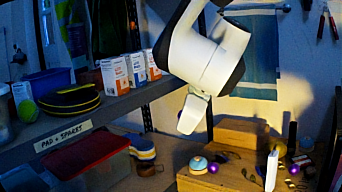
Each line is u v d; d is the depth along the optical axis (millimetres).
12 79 2881
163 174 1022
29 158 470
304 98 935
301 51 894
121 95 756
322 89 875
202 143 1255
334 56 807
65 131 553
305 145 839
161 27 1278
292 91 962
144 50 871
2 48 2688
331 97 856
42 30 2508
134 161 1151
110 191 927
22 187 679
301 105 951
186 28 415
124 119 1678
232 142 984
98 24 1319
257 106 1080
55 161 879
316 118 919
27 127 554
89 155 918
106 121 660
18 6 2462
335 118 802
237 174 797
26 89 612
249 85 994
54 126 548
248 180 754
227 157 915
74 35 917
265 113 1064
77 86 638
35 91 735
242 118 1142
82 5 1632
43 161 873
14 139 480
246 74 990
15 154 439
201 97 616
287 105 991
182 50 436
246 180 756
